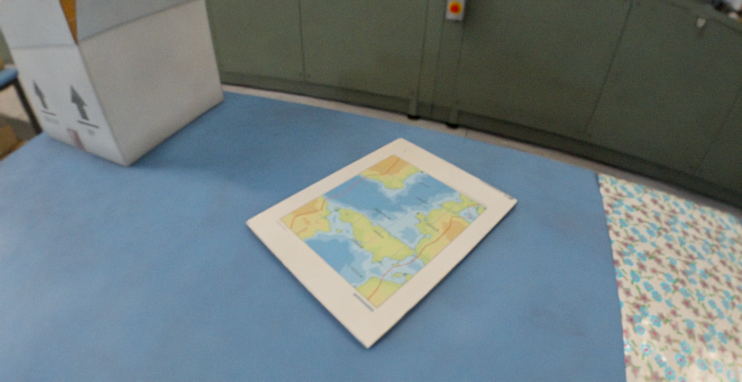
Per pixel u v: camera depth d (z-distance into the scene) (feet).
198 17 2.036
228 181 1.778
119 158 1.847
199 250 1.411
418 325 1.174
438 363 1.065
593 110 4.632
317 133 2.160
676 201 1.689
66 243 1.397
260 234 1.450
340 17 5.280
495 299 1.252
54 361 0.957
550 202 1.689
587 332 1.123
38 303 1.130
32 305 1.118
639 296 1.225
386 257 1.368
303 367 1.050
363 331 1.122
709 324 1.078
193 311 1.185
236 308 1.207
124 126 1.775
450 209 1.590
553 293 1.265
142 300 1.202
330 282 1.272
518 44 4.501
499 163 1.947
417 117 6.022
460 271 1.356
